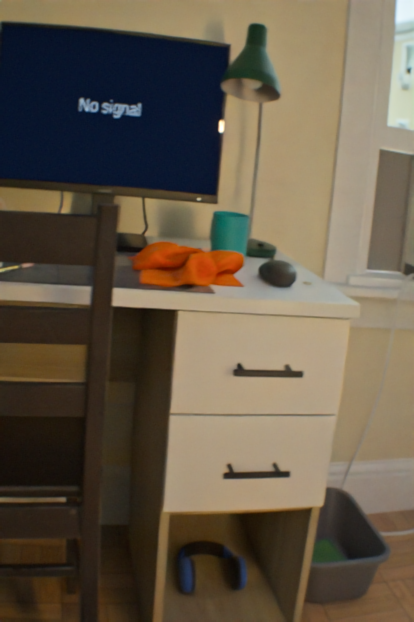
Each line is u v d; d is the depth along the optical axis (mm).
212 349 1147
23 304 1529
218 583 1501
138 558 1530
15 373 1560
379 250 1892
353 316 1183
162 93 1380
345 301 1192
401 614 1533
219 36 1601
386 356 1912
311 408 1218
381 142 1798
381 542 1613
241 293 1155
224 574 1538
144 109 1380
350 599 1587
